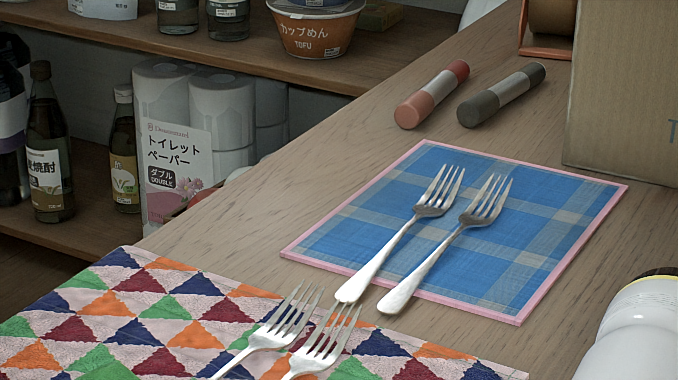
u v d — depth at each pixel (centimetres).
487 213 87.1
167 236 84.5
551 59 119.9
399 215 87.2
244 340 71.6
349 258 81.2
